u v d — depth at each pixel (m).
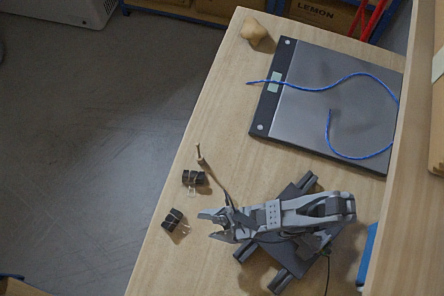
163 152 1.856
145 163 1.840
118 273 1.700
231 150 0.902
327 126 0.892
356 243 0.847
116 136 1.877
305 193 0.877
